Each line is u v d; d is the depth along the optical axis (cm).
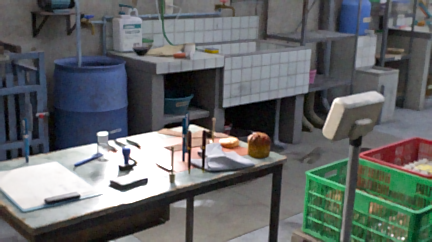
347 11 545.0
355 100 201.7
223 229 313.9
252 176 182.9
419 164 331.1
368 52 555.8
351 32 547.0
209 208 340.7
